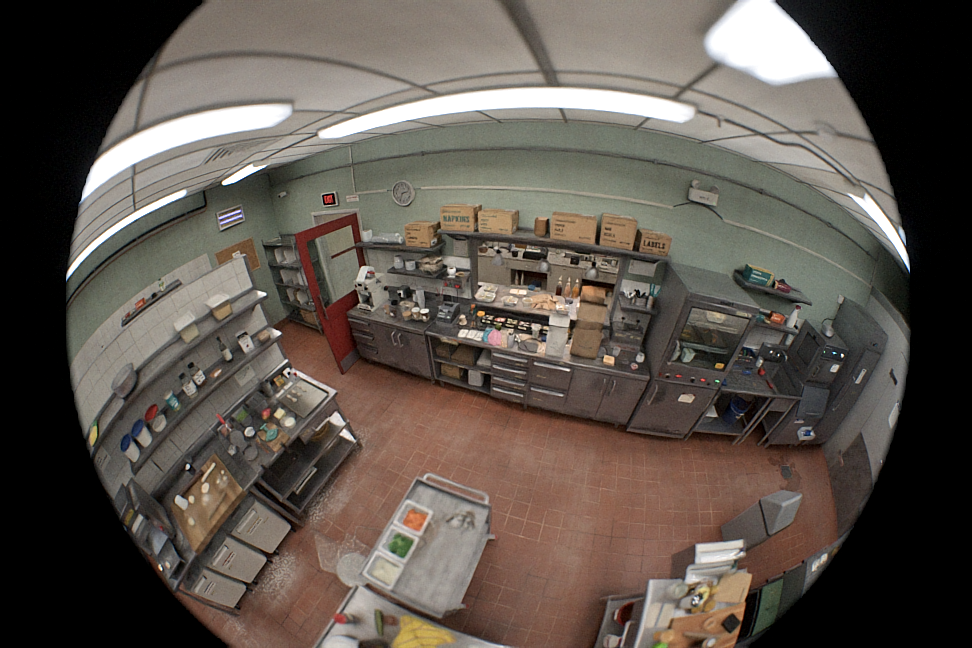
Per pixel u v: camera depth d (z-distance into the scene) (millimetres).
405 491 2090
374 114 1318
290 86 620
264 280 3904
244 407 1614
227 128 608
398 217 3013
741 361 2166
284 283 3975
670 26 298
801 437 1486
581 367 2335
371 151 2672
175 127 328
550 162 2180
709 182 1715
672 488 1920
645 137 1766
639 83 762
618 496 1970
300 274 3604
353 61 590
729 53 235
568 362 2360
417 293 3055
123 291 1274
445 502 1330
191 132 430
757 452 1940
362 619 656
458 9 381
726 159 1538
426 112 1323
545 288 4846
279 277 4216
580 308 2420
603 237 2123
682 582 649
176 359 968
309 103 890
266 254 3794
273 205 3719
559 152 2106
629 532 1644
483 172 2432
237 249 3240
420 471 2285
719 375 1806
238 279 1614
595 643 827
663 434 2342
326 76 649
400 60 666
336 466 2058
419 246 2789
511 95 1070
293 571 1185
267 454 1392
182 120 342
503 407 3009
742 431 2037
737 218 1736
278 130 1164
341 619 569
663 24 302
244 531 1013
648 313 2254
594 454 2403
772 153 931
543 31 489
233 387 1629
